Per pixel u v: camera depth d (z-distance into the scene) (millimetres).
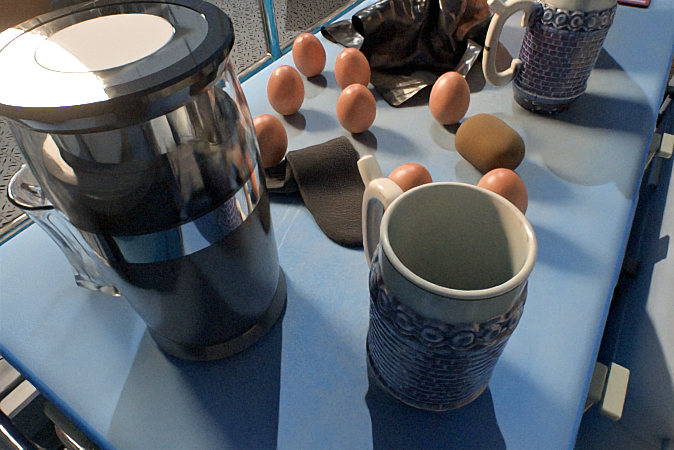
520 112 498
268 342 311
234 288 255
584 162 434
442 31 540
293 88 476
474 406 275
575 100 477
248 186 225
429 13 556
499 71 564
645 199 752
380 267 205
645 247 616
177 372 298
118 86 159
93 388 293
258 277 270
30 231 398
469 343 192
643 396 442
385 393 283
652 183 710
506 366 292
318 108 521
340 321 321
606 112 492
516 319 198
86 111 152
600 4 399
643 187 842
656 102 505
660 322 487
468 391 239
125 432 273
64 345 316
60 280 357
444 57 559
